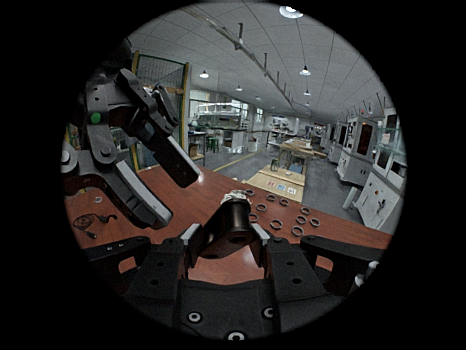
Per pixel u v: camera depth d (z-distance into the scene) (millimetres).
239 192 658
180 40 1511
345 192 2177
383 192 830
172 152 80
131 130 72
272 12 736
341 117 6834
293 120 13329
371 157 1919
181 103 1811
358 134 2020
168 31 1120
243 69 3301
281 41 1454
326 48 1164
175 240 53
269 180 1254
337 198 1949
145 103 61
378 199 905
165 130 76
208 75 4023
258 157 4024
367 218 1029
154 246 51
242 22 1069
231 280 258
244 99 9418
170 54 2034
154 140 79
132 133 73
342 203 1781
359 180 2275
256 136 9422
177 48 1814
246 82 4761
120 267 197
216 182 786
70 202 298
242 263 314
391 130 729
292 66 2434
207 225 98
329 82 2568
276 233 435
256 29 1226
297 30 998
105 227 300
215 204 585
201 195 641
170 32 1165
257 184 1157
